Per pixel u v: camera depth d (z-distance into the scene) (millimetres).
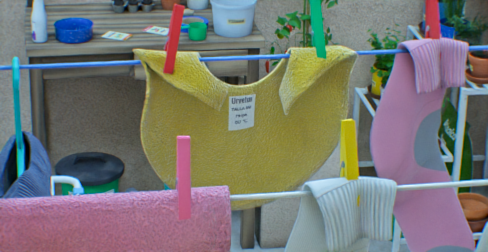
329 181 1063
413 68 1409
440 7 4639
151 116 1382
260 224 4546
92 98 4732
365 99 4765
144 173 4897
